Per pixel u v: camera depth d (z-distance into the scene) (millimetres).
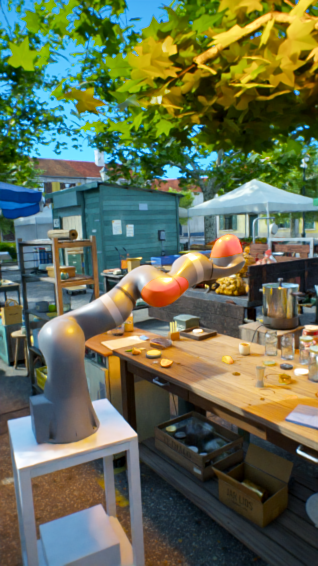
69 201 10627
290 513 1834
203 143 3287
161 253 10889
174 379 1885
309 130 2791
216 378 1853
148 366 2059
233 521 1800
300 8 1876
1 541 2023
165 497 2304
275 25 2185
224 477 1848
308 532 1717
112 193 9816
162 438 2349
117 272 6209
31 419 1531
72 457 1388
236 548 1916
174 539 1988
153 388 2717
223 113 2768
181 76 2461
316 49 1918
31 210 4954
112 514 1870
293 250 5627
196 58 2284
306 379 1791
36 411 1453
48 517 2179
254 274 3918
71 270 3213
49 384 1455
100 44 4307
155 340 2373
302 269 4394
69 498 2329
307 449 1364
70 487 2430
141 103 2336
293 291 2393
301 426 1380
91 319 1522
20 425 1597
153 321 6683
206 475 2091
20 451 1406
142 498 2304
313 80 2167
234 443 2201
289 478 1990
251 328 2501
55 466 1363
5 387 4063
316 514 1817
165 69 2236
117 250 9941
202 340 2477
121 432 1512
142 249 10510
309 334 2662
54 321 1478
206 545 1942
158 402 2756
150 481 2457
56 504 2281
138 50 2131
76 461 1395
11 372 4498
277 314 2413
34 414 1450
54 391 1453
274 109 2391
